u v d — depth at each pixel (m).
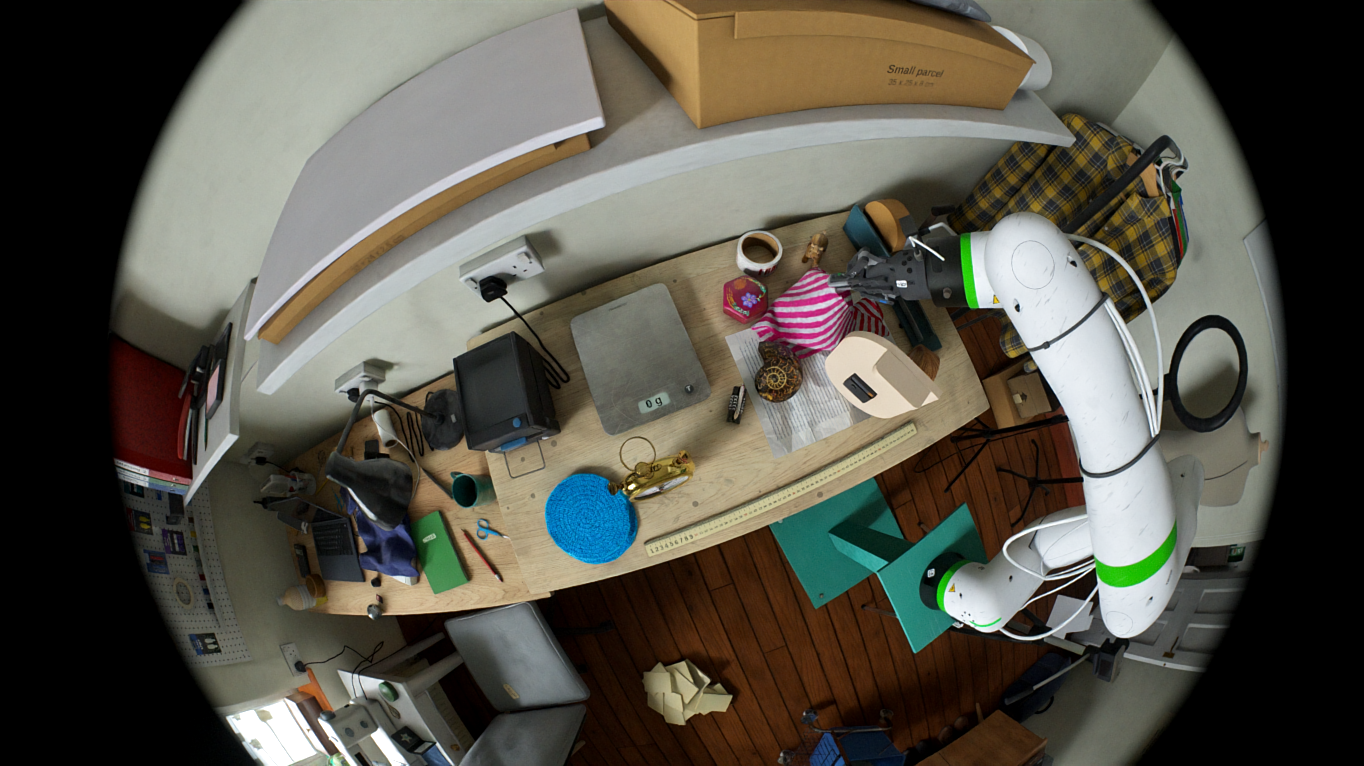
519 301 0.742
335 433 0.855
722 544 1.418
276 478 0.660
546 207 0.189
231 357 0.217
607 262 0.743
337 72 0.143
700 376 0.692
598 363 0.704
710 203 0.675
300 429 0.703
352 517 0.750
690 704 1.142
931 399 0.459
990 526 1.361
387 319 0.568
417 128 0.168
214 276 0.176
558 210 0.196
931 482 1.444
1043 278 0.204
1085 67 0.276
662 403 0.680
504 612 0.938
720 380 0.714
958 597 0.517
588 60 0.172
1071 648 0.364
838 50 0.147
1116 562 0.148
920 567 0.669
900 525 1.403
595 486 0.659
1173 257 0.234
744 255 0.730
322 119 0.178
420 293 0.560
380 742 0.426
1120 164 0.283
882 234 0.689
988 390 1.518
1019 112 0.217
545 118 0.154
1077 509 0.385
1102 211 0.414
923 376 0.454
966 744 0.768
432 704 0.667
